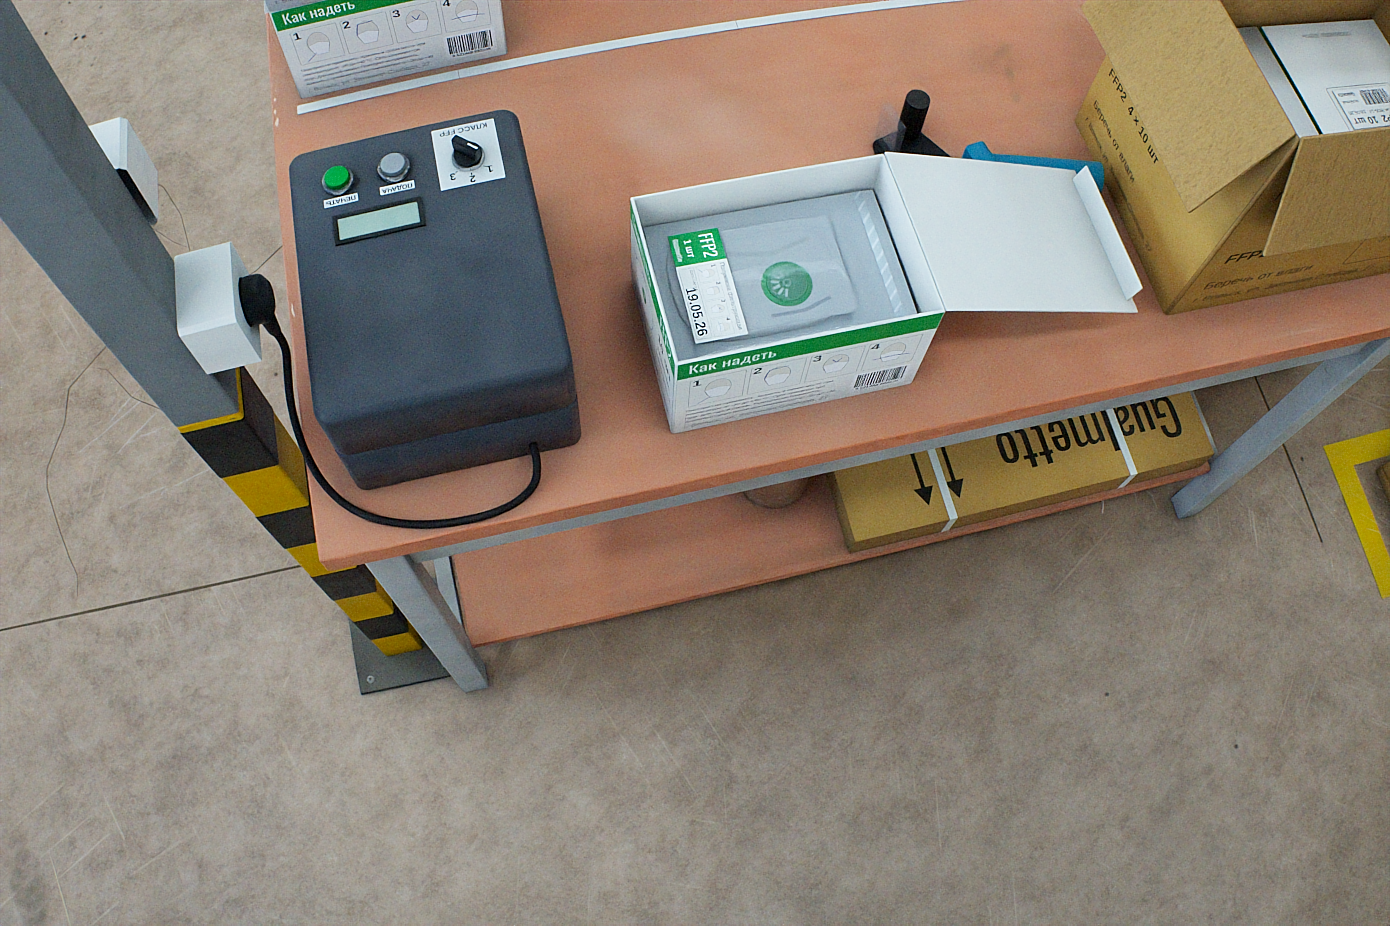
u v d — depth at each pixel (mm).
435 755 1741
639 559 1691
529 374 913
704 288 997
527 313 930
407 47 1170
